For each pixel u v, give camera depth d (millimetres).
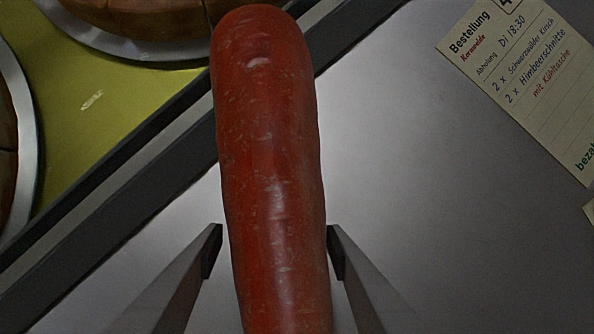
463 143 264
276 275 126
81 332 238
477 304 253
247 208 134
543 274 258
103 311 240
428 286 253
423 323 77
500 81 269
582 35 278
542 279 257
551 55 274
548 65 273
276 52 151
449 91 267
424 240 256
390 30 270
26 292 217
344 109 262
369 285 96
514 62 271
